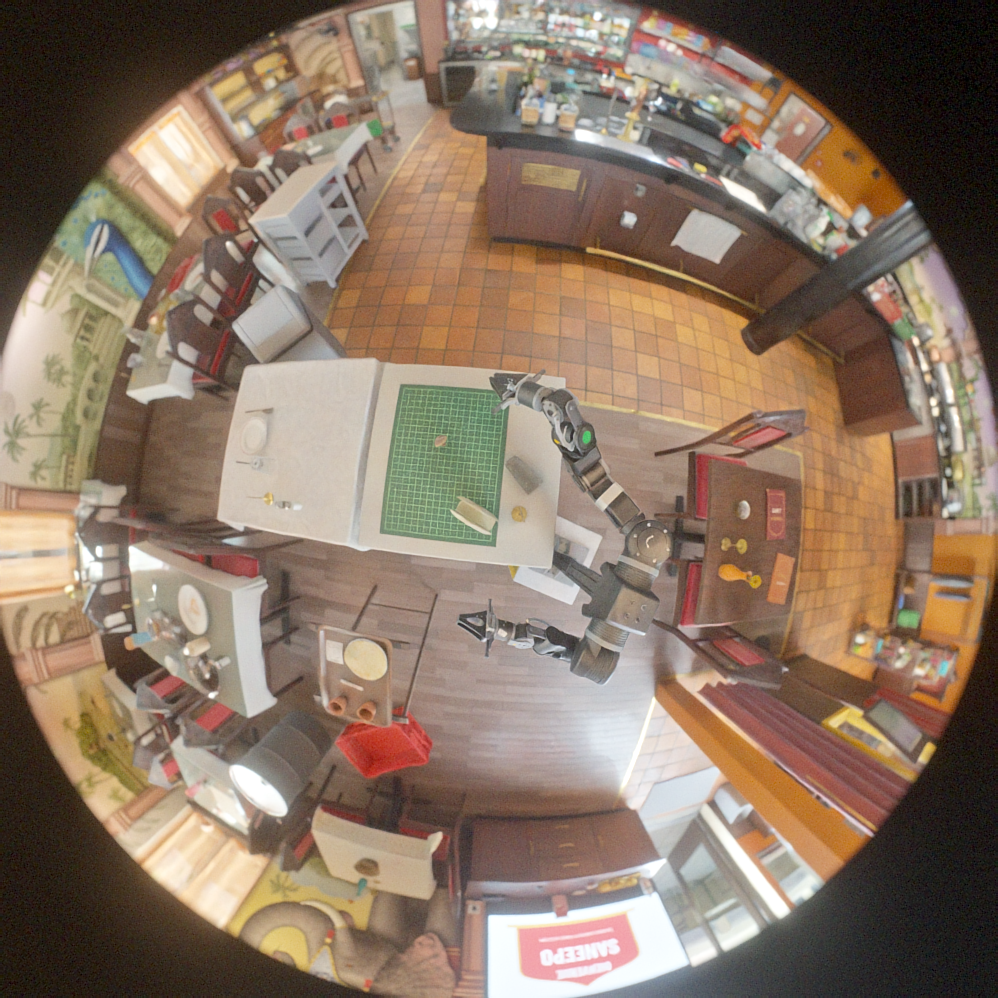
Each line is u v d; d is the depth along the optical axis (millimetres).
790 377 1887
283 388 1066
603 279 1910
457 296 1886
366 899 750
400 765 1498
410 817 1531
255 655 1114
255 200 1344
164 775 774
